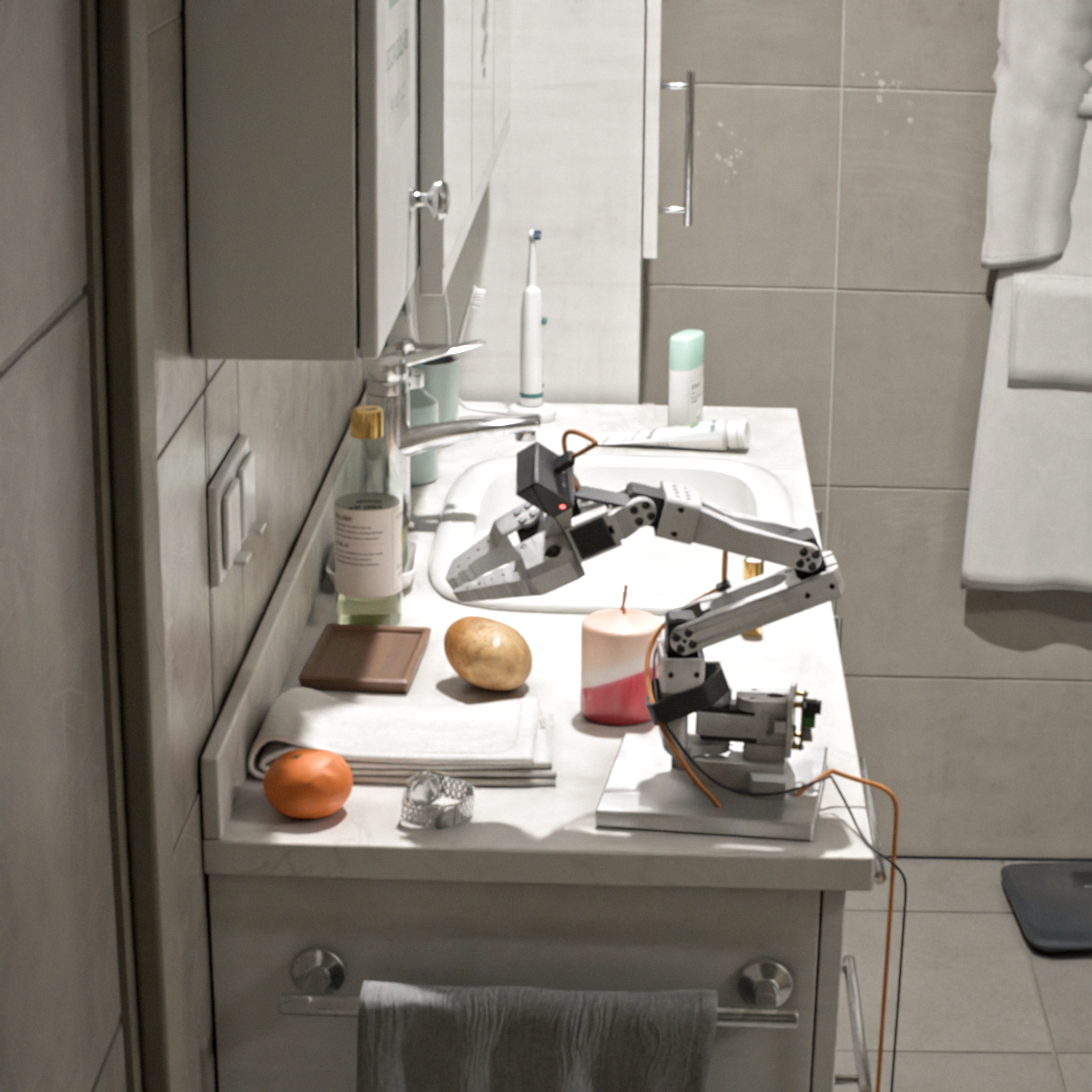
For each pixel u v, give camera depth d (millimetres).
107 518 1012
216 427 2120
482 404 3385
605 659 2309
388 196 2012
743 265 3881
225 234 1946
